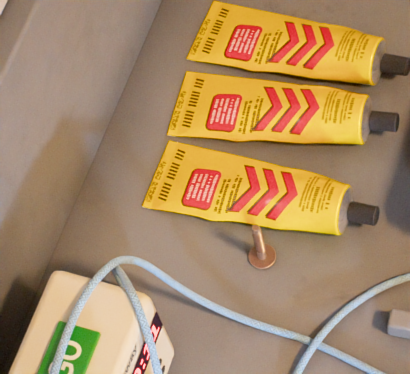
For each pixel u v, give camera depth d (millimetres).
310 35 788
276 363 709
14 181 680
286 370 706
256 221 740
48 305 647
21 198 694
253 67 797
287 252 741
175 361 718
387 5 815
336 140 755
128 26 791
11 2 658
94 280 646
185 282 741
